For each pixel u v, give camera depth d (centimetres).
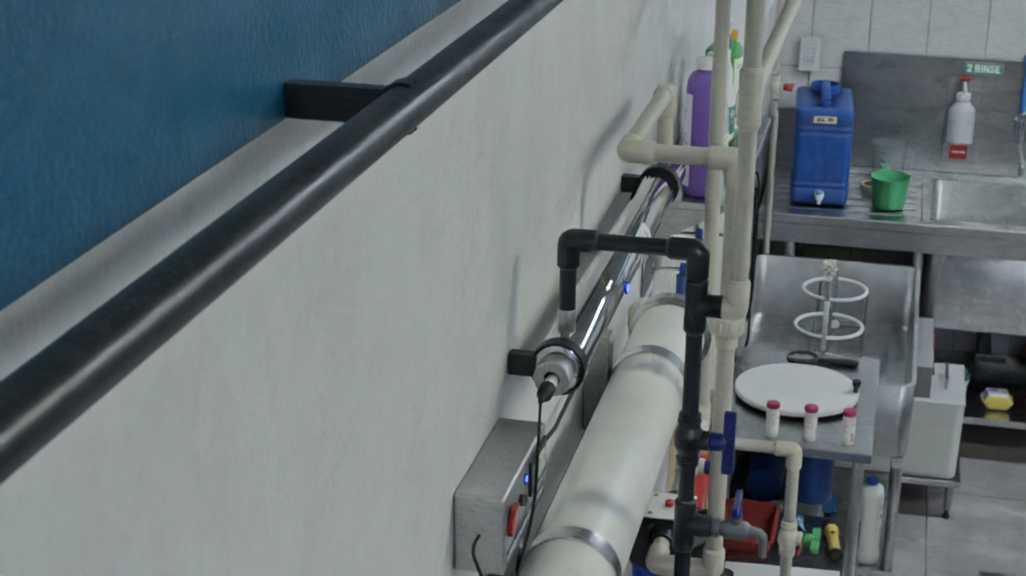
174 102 103.2
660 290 336.8
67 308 92.1
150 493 105.1
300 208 96.1
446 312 172.4
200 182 108.1
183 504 110.4
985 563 501.8
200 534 113.7
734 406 414.1
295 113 121.3
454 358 177.5
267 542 126.8
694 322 200.0
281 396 126.7
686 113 300.0
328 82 121.0
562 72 219.9
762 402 410.2
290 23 121.3
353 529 147.8
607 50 251.3
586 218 247.4
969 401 571.0
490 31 138.7
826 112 544.3
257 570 125.2
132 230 99.1
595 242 199.5
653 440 230.7
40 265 88.7
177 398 107.8
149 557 105.8
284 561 131.0
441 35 160.9
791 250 552.9
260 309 120.7
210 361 112.5
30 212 87.2
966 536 517.4
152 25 99.2
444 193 167.4
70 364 71.7
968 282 546.2
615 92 261.7
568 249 200.4
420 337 163.5
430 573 175.9
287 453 129.3
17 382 69.1
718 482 252.4
